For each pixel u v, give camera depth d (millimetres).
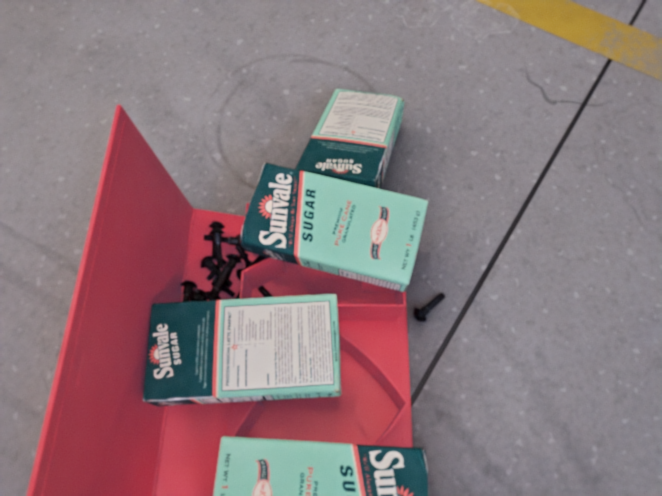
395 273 497
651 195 645
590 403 546
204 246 601
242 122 696
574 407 544
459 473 520
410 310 588
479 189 651
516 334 576
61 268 613
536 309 587
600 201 642
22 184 660
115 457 423
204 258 580
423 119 695
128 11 780
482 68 729
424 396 550
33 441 536
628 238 622
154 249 504
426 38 753
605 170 660
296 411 537
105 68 736
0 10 783
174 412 524
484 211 638
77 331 373
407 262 499
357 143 585
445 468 522
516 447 529
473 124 691
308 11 777
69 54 747
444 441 532
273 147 679
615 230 626
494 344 572
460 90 714
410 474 427
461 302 591
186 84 723
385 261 500
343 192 522
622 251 615
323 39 754
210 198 649
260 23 768
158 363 464
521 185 653
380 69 731
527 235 625
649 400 546
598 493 511
